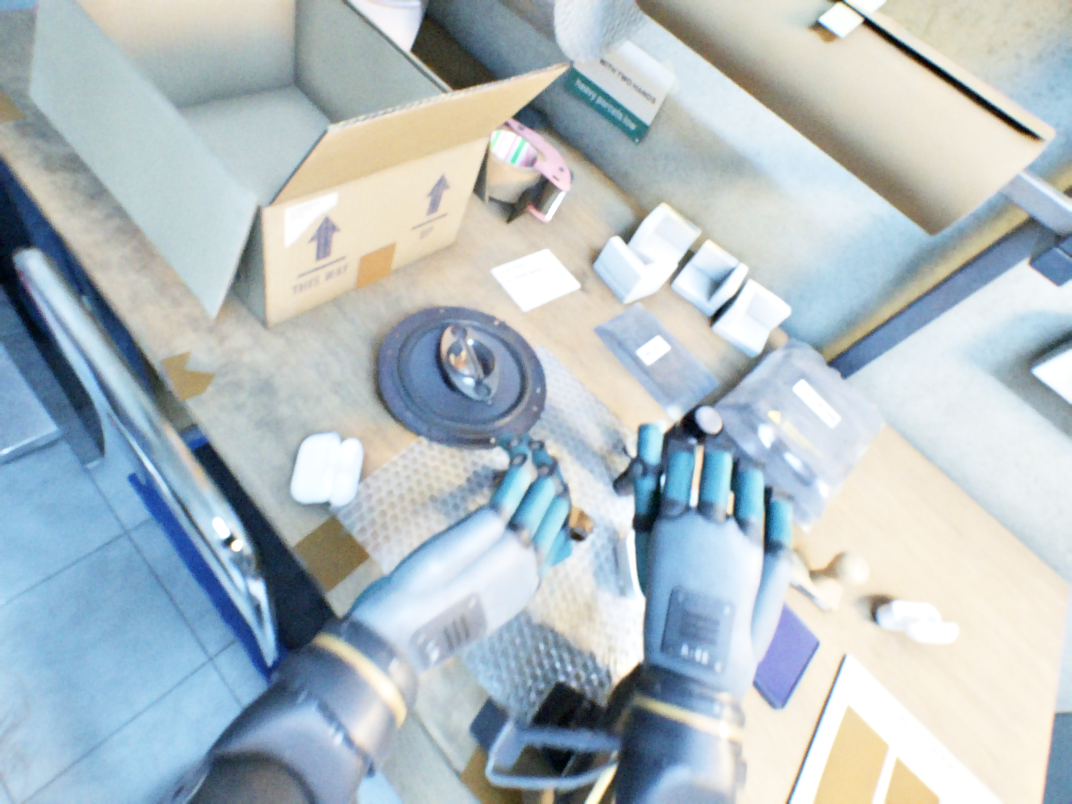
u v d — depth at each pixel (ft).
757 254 2.691
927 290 2.192
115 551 3.549
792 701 1.708
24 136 1.974
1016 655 2.074
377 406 1.822
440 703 1.417
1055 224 1.471
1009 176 1.404
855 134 1.568
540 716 1.456
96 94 1.671
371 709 0.805
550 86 3.055
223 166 1.451
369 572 1.536
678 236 2.691
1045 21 1.740
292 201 1.491
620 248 2.384
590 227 2.704
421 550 0.955
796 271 2.601
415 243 2.113
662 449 1.645
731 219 2.701
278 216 1.493
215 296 1.605
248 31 2.244
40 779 2.901
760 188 2.544
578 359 2.208
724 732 0.951
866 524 2.200
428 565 0.938
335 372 1.842
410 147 1.560
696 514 1.066
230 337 1.794
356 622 0.898
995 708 1.919
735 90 2.432
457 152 1.868
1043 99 1.817
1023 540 2.455
